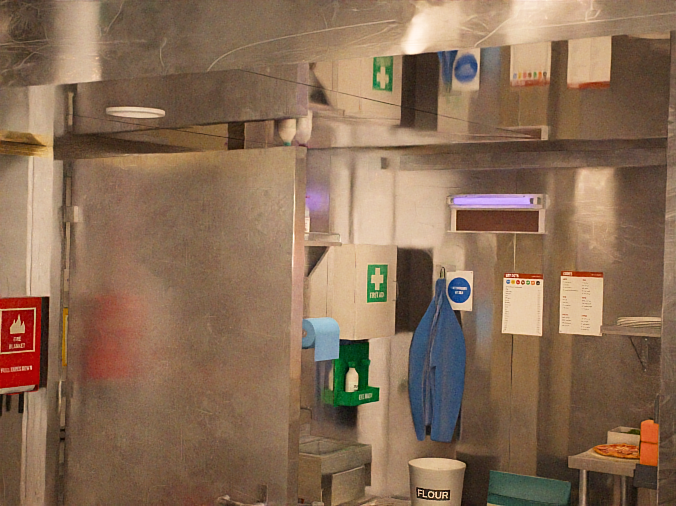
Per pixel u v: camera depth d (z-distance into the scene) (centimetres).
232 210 324.9
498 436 545.3
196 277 336.3
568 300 524.9
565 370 525.7
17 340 371.1
